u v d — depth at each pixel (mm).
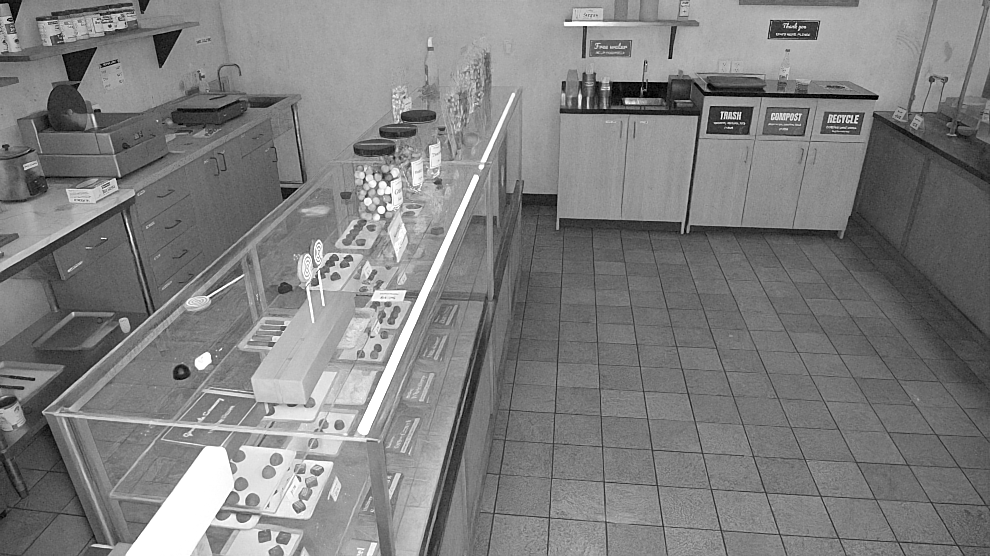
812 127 4287
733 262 4291
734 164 4457
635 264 4285
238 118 4251
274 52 5005
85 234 2761
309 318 1262
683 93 4542
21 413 2492
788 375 3144
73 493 2504
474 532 2279
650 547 2249
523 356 3334
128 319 3247
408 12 4756
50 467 2635
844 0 4354
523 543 2275
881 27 4407
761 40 4545
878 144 4619
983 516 2322
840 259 4308
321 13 4832
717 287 3977
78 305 3396
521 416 2904
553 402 2990
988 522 2297
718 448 2692
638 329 3552
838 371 3164
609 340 3457
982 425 2775
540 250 4507
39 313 3301
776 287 3965
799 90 4273
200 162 3642
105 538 1223
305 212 1923
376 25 4824
